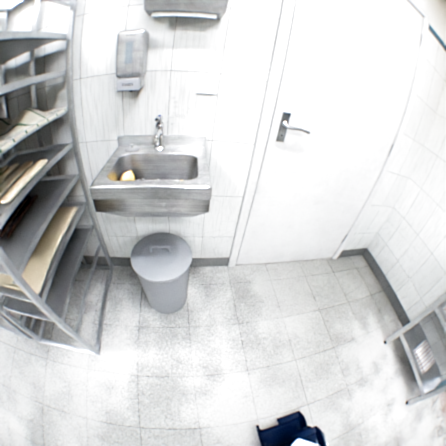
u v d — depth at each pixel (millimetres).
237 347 1053
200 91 733
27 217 585
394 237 1387
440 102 747
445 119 751
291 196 1172
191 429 656
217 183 1046
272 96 776
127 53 514
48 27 361
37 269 589
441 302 672
